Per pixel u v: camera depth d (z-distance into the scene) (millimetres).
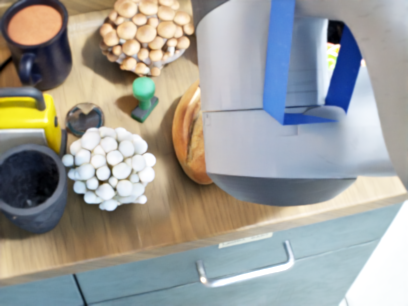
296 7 422
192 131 824
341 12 375
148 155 809
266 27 469
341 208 853
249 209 844
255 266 990
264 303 1163
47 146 807
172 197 848
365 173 501
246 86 476
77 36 967
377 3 342
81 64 942
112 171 811
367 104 476
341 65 479
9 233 814
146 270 901
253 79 475
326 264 1066
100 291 929
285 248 930
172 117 905
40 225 765
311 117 474
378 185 867
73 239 814
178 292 1006
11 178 786
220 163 495
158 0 923
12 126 772
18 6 859
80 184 789
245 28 471
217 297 1071
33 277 805
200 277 904
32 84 845
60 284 874
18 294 872
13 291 859
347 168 489
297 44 476
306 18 470
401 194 866
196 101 827
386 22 333
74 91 919
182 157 833
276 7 436
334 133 476
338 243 997
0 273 788
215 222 833
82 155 783
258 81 474
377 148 474
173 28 869
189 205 843
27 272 792
